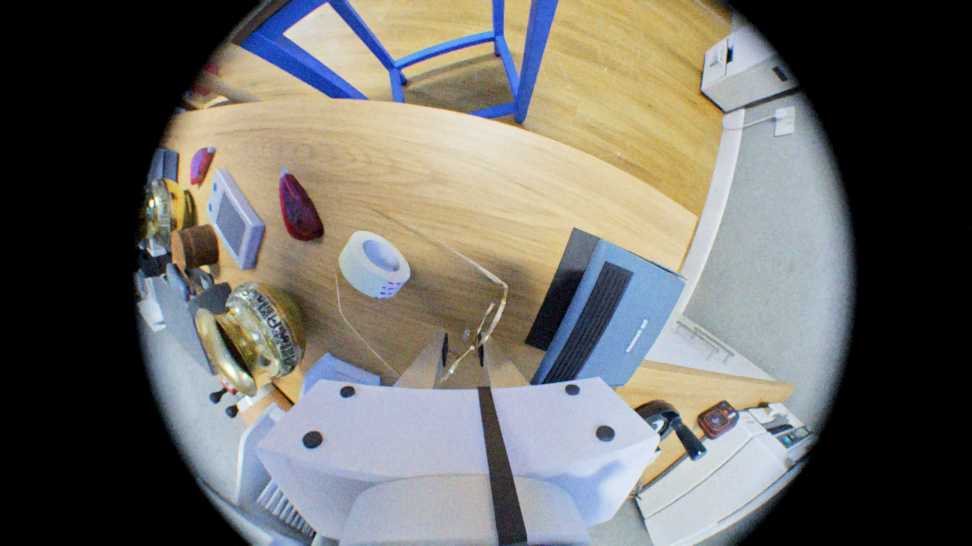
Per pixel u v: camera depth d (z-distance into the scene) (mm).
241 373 131
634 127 732
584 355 130
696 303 791
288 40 142
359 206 167
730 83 456
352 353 216
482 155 154
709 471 219
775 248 441
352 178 159
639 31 560
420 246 177
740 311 555
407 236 175
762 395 254
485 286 186
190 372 249
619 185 157
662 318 145
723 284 663
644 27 547
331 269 185
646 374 216
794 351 313
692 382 225
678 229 165
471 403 69
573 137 767
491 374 119
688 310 830
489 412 60
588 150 781
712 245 755
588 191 160
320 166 155
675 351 347
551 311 188
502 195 164
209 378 279
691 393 232
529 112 742
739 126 571
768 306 442
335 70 652
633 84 665
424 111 143
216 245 175
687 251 889
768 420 210
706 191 789
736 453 191
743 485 148
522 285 185
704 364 320
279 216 169
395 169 158
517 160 155
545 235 172
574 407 66
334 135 146
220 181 136
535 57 350
